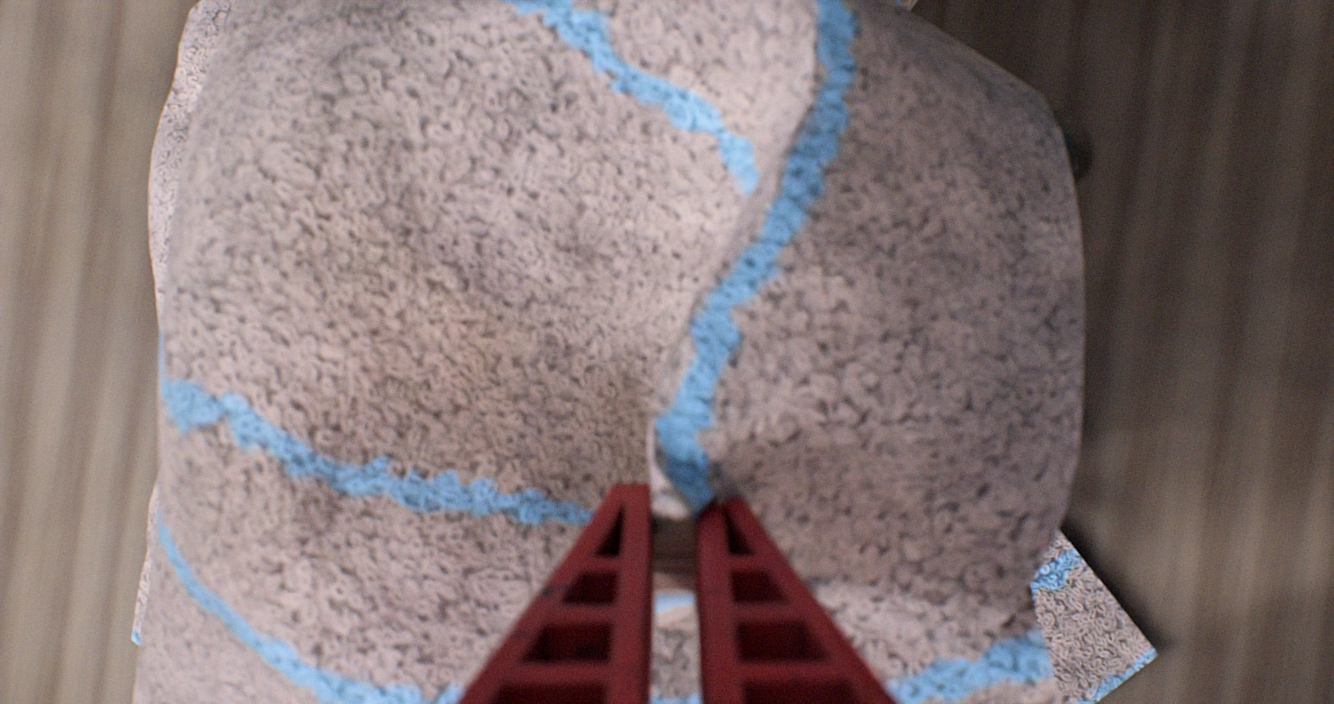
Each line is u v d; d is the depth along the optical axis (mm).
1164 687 264
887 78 153
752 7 152
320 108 162
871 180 149
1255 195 264
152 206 244
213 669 180
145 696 200
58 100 268
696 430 141
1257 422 264
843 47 150
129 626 268
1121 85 264
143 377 268
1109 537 264
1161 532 264
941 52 181
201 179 172
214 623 171
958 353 155
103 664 268
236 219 162
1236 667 264
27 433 268
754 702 104
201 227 166
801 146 145
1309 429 264
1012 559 152
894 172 152
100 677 268
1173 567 264
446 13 164
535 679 103
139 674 198
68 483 268
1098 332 264
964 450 152
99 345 268
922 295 153
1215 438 264
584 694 103
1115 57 264
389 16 173
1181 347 264
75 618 268
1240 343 264
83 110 268
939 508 152
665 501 137
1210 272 264
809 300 144
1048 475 155
